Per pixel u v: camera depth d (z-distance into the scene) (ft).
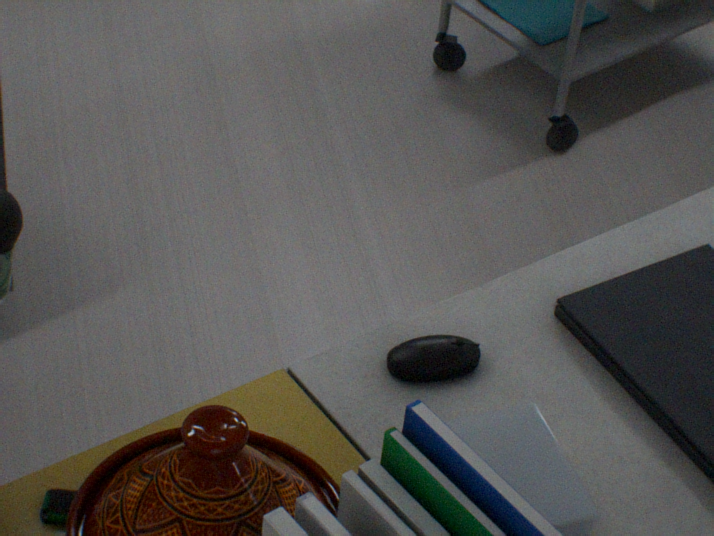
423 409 4.712
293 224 11.790
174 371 10.603
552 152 12.692
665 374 6.563
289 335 10.942
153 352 10.715
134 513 5.465
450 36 13.247
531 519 4.439
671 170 12.657
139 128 12.475
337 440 6.260
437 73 13.352
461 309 6.888
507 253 11.754
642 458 6.341
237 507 5.367
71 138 12.315
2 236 5.369
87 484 5.751
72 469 6.036
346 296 11.273
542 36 12.558
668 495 6.209
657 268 7.045
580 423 6.454
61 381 10.449
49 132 12.348
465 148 12.633
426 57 13.510
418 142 12.638
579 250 7.238
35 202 11.731
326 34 13.637
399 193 12.155
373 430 6.334
